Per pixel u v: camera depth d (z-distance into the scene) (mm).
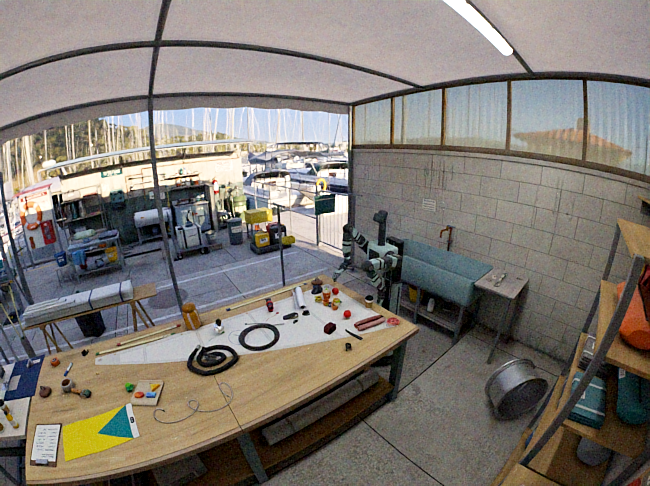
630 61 888
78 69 1174
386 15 1308
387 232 4068
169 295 3766
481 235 2877
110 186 5492
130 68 1545
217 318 1963
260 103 3209
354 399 1918
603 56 1045
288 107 3462
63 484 482
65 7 501
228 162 7369
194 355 1535
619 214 1605
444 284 2704
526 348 2546
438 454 1570
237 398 1264
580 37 960
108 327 2844
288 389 1348
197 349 1584
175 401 1184
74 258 3679
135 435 919
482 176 2711
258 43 1685
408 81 2756
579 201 1922
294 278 4418
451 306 3205
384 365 2543
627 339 576
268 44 1725
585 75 1473
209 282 4237
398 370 1986
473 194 2850
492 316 2927
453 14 1216
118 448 816
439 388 2202
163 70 1804
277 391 1331
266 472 1473
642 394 546
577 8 686
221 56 1799
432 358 2593
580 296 2036
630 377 670
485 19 1096
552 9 814
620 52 860
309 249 5711
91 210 5297
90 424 878
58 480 475
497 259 2768
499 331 2282
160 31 1114
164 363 1446
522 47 1456
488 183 2673
